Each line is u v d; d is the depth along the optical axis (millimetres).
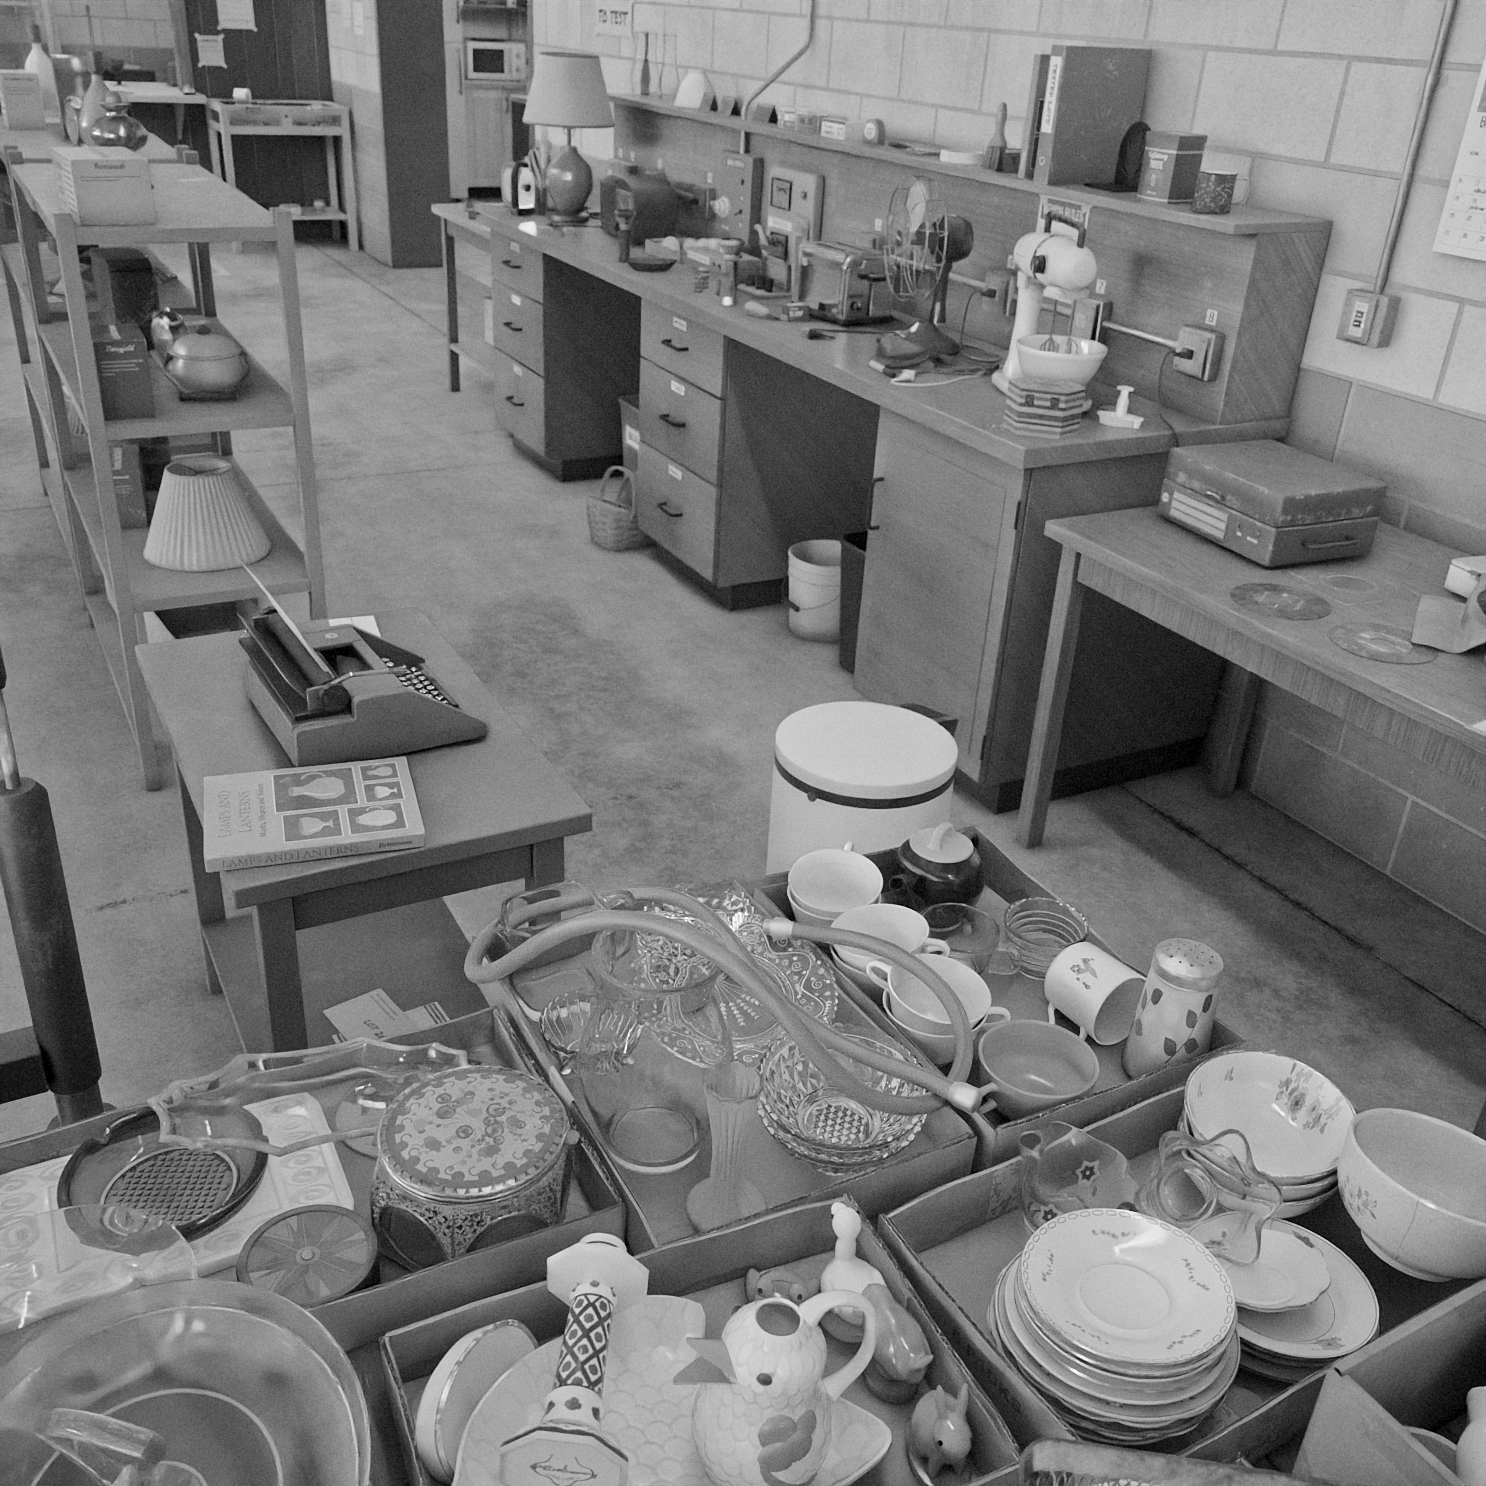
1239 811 3478
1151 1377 970
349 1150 1235
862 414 4340
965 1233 1188
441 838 1903
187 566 3273
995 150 3645
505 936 1445
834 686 3992
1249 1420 977
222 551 3290
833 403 4274
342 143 9468
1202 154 3174
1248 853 3305
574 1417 924
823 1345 935
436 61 8845
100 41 11706
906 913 1459
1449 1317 948
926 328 3644
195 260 3926
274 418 3078
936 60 4127
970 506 3152
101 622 3878
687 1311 1070
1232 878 3206
